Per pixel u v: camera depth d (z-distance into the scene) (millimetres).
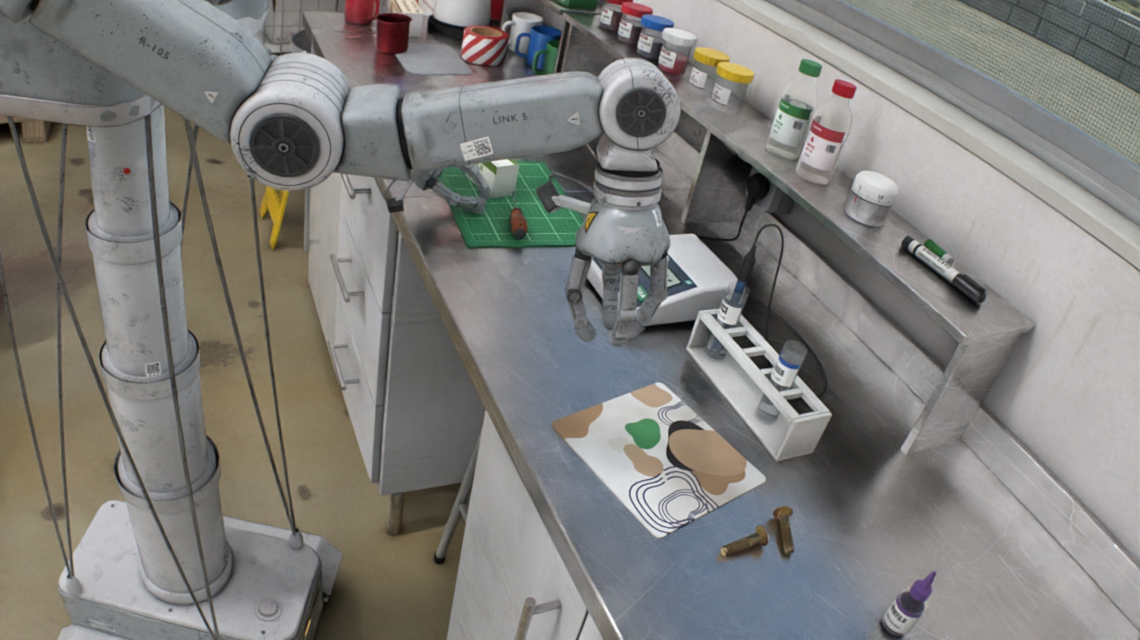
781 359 953
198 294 2450
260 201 2978
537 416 944
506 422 928
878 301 1199
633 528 829
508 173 1350
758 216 1417
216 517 1299
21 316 2190
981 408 1021
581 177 1504
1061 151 966
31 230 2550
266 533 1629
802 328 1214
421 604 1718
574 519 825
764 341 1042
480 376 992
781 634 747
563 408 964
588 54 1795
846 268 1255
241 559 1441
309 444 2039
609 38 1608
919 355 1114
